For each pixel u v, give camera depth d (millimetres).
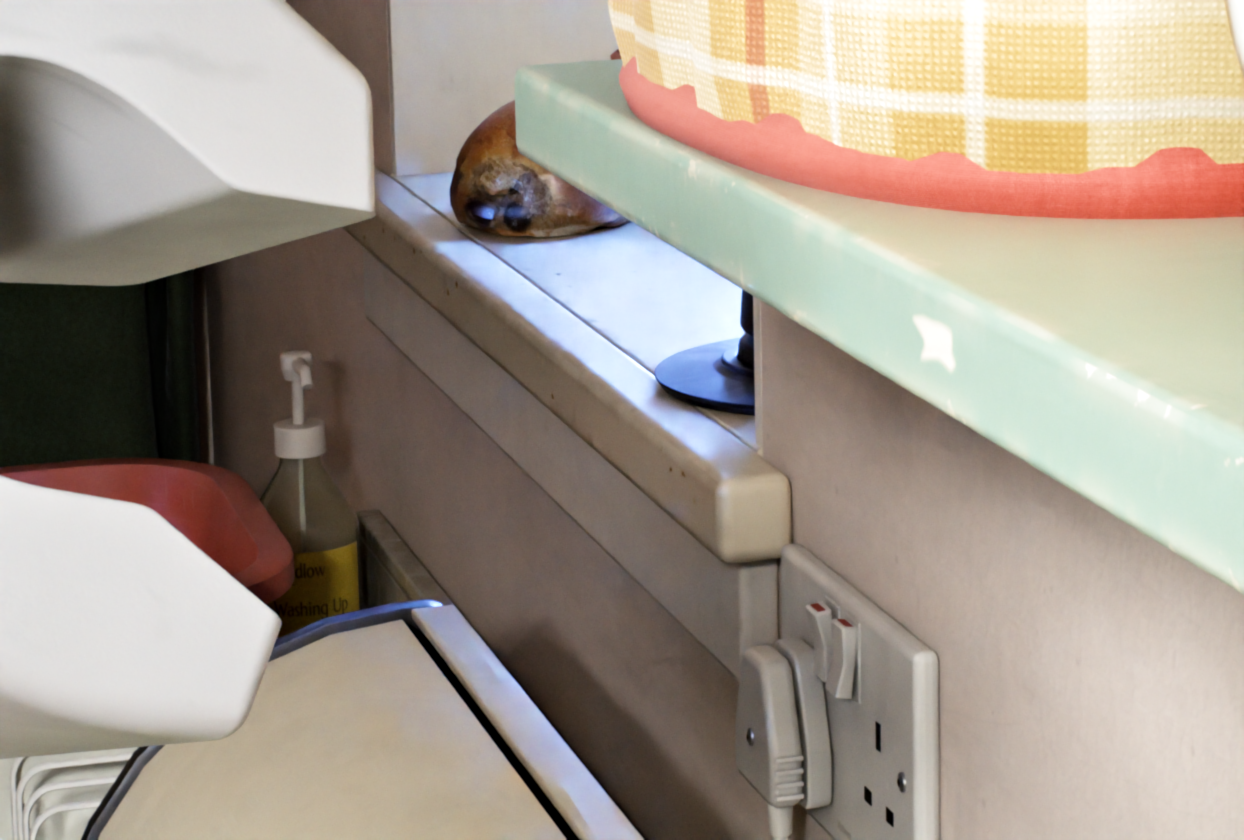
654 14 733
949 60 633
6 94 395
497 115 1830
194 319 2844
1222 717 948
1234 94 619
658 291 1663
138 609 389
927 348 580
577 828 1171
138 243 435
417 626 1434
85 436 2736
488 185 1806
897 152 645
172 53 396
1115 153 623
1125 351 518
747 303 1444
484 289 1687
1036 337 535
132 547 388
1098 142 623
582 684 1667
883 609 1221
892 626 1195
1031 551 1078
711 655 1442
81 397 2730
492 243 1802
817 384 1276
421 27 2013
